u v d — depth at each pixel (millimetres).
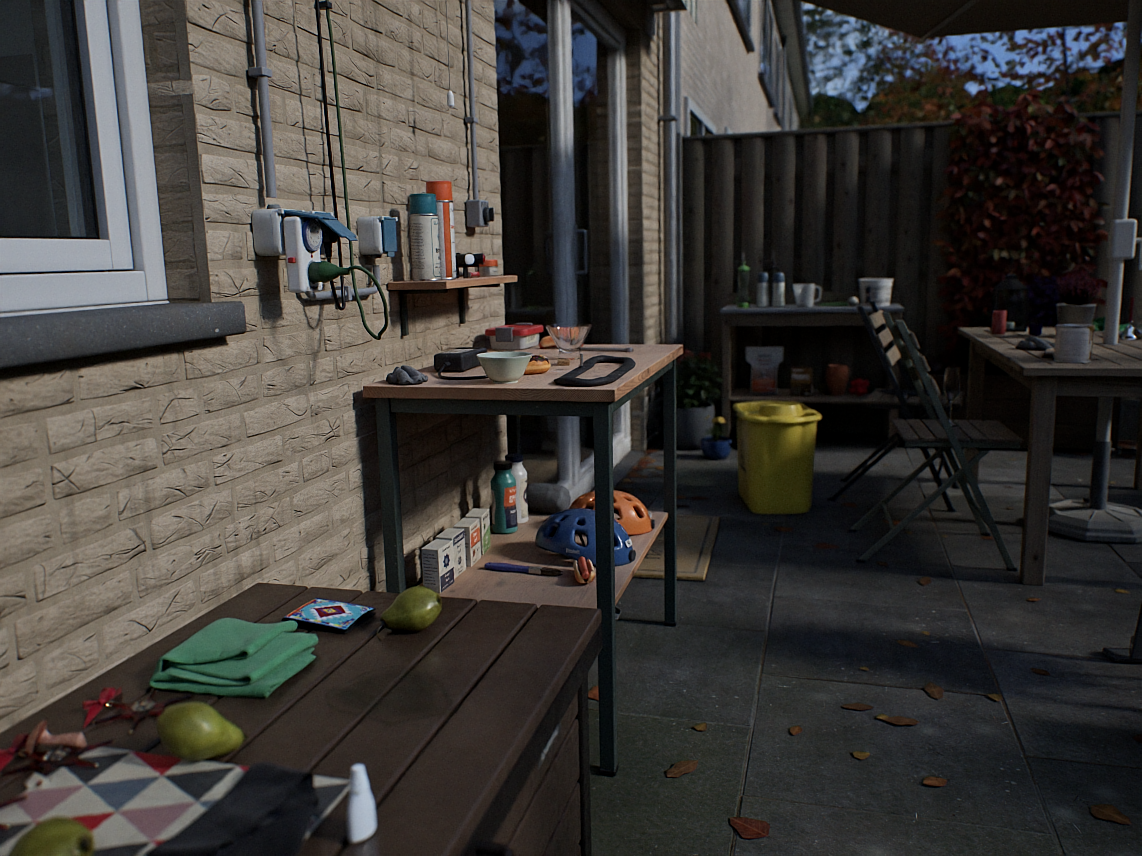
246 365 1675
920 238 5546
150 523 1450
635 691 2475
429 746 1047
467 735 1069
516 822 1134
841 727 2264
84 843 801
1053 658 2611
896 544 3646
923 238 5570
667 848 1819
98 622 1351
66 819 815
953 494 4361
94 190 1486
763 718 2317
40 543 1244
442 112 2502
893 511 4103
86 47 1446
